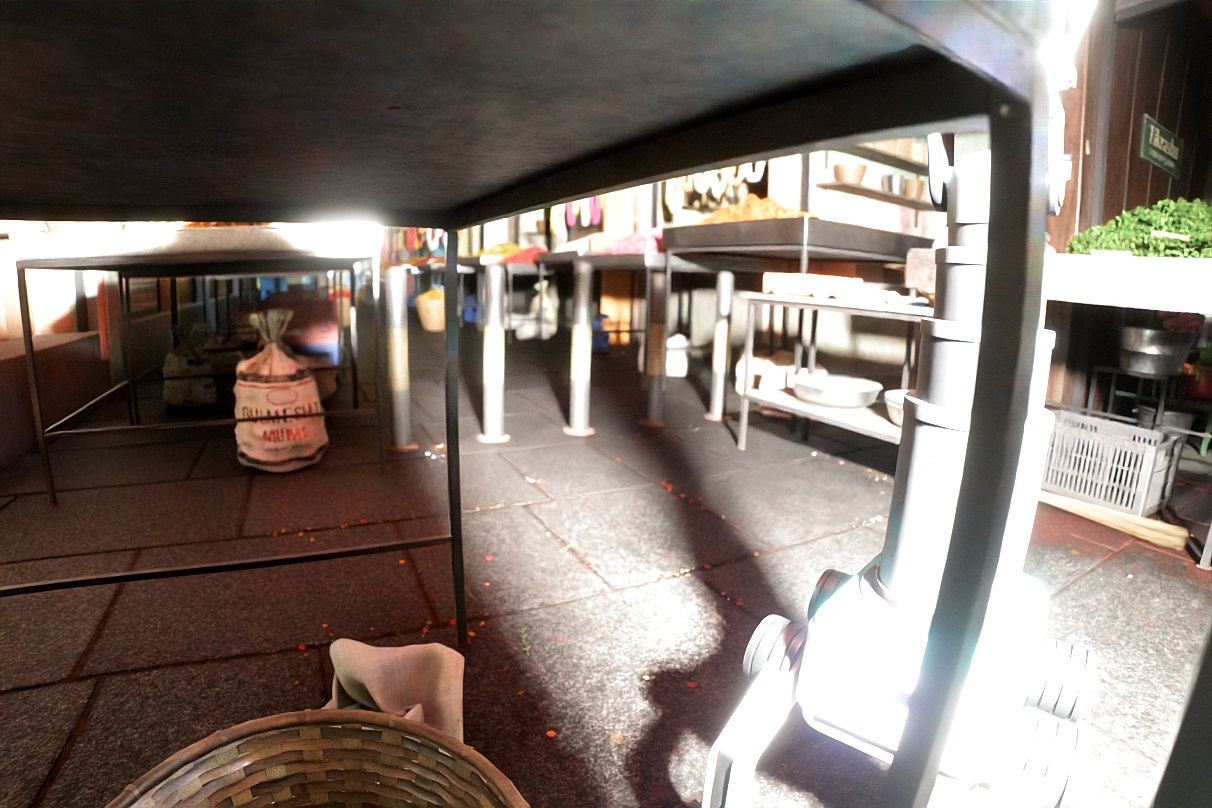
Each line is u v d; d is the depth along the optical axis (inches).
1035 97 7.72
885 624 23.01
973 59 6.84
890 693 21.21
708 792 24.31
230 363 170.52
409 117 15.78
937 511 22.08
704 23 9.09
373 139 18.37
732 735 24.18
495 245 321.08
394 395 98.91
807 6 7.98
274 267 116.85
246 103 13.54
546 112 15.21
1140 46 106.48
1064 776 17.48
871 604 24.08
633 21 9.24
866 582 26.27
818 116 11.70
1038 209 8.17
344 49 10.46
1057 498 76.93
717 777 24.04
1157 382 139.70
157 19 8.32
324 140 18.24
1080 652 23.17
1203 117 132.04
